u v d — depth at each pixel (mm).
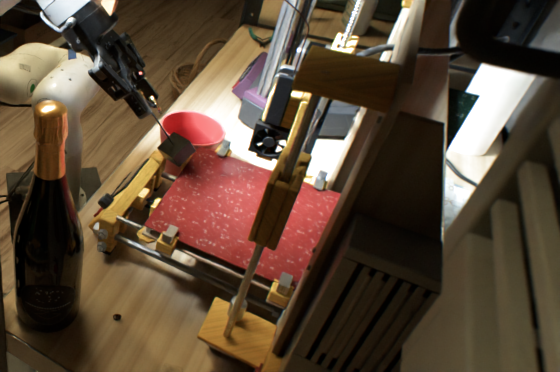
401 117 374
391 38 622
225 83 1184
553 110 166
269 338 586
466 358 157
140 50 3010
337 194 721
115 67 678
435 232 401
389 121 370
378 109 361
